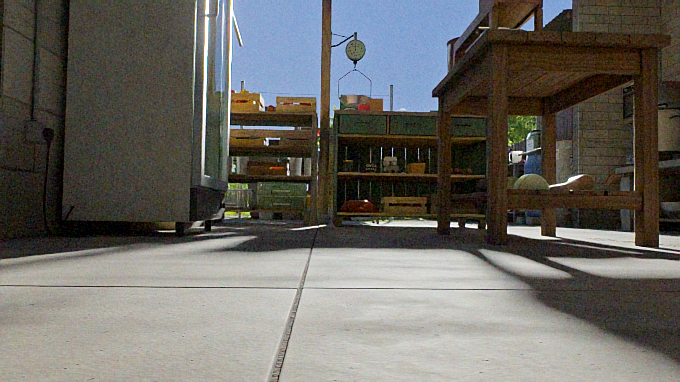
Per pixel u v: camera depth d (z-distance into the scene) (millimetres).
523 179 1974
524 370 358
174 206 2058
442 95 2669
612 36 1843
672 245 1937
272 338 440
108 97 2063
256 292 686
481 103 2703
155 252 1296
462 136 3932
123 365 358
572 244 1933
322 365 363
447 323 508
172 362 366
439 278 860
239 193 4073
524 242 2021
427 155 4450
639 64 1888
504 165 1835
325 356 385
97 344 412
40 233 1967
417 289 731
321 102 4481
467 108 2698
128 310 551
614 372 357
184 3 2091
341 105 6265
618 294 713
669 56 4526
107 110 2060
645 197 1854
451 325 499
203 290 696
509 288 756
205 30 2099
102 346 406
